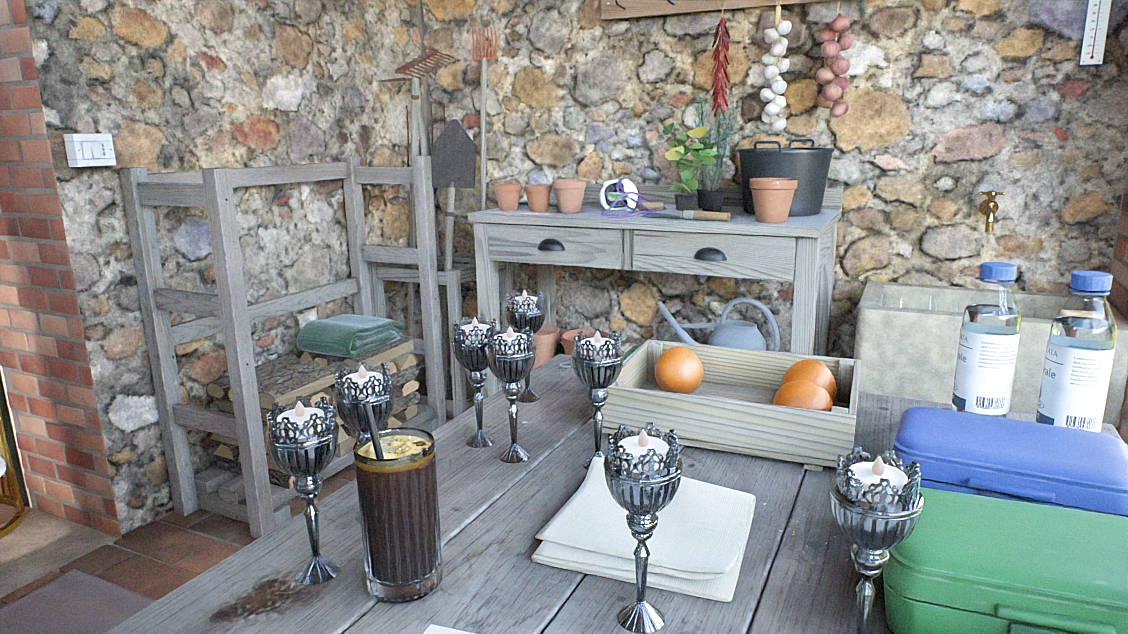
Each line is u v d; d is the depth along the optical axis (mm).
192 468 2244
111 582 1905
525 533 704
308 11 2562
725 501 722
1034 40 2228
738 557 653
